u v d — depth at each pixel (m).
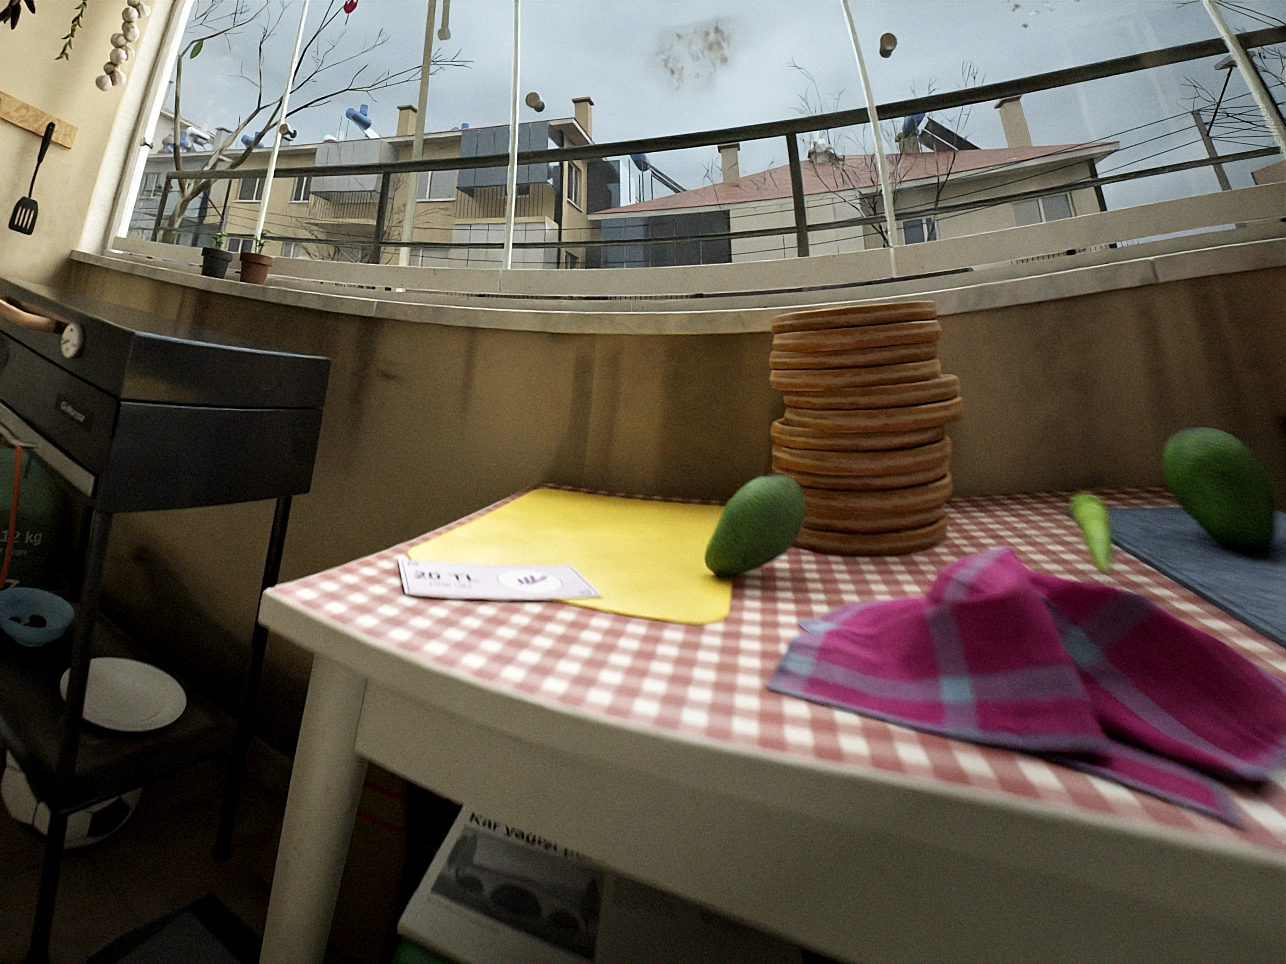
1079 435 0.270
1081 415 0.277
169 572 0.886
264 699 0.643
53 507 0.961
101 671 0.553
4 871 0.275
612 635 0.224
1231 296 0.208
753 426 0.528
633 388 0.646
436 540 0.395
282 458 0.668
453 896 0.179
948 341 0.420
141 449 0.520
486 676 0.191
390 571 0.327
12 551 0.838
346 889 0.310
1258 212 0.230
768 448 0.503
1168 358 0.235
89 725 0.436
